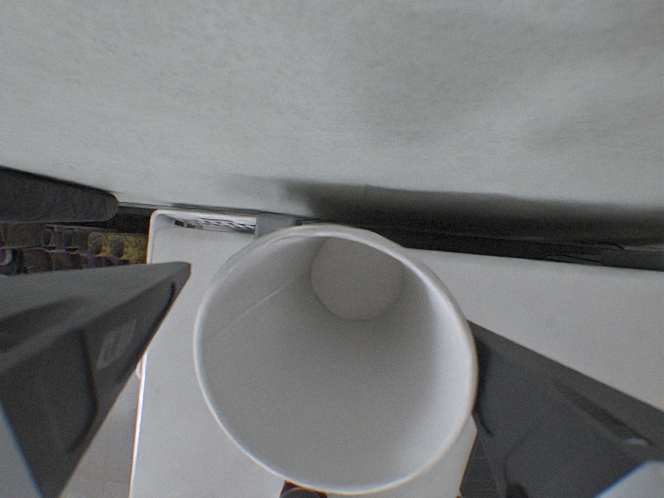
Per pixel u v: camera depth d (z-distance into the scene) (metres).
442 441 0.088
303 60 0.140
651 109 0.155
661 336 0.346
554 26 0.106
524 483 0.066
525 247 1.168
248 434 0.104
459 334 0.082
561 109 0.163
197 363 0.098
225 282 0.095
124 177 0.553
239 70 0.154
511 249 1.172
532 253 1.165
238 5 0.110
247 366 0.120
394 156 0.275
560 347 0.356
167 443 0.397
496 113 0.175
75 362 0.051
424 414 0.102
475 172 0.304
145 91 0.188
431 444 0.091
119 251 1.091
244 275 0.107
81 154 0.390
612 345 0.351
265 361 0.130
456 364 0.091
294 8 0.109
